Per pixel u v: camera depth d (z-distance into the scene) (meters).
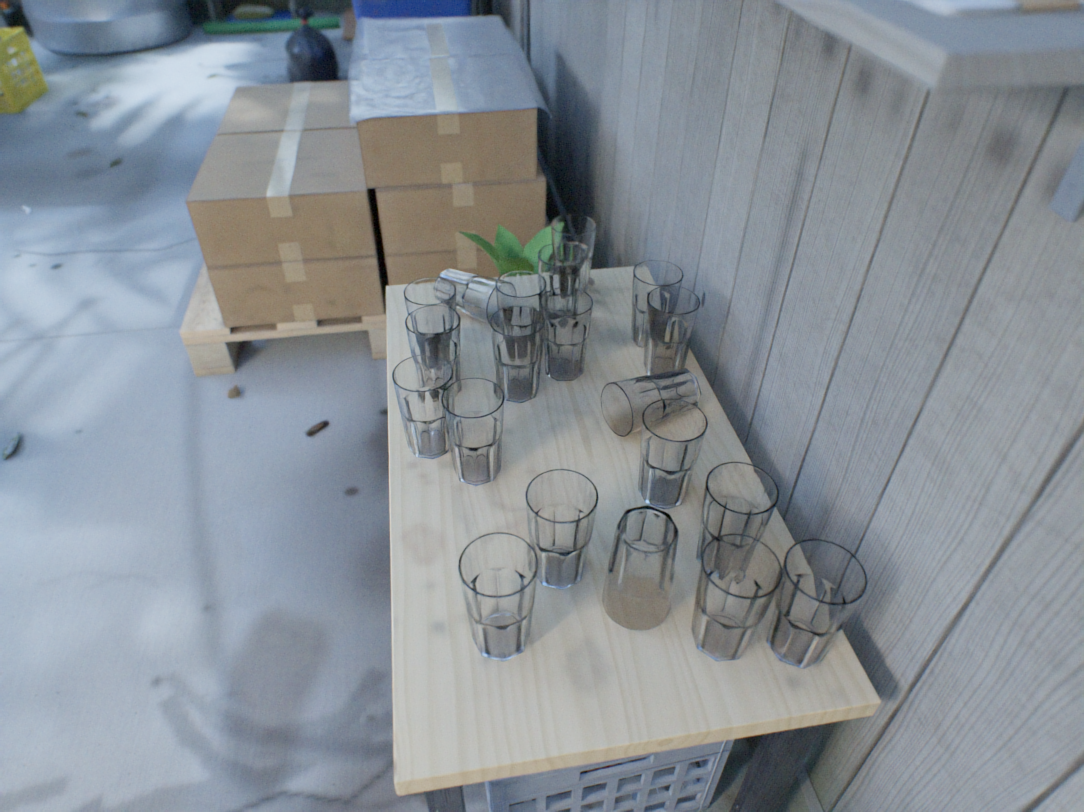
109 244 2.477
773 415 1.045
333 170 1.785
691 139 1.248
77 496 1.619
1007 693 0.644
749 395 1.118
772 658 0.801
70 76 3.820
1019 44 0.371
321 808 1.137
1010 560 0.625
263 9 4.630
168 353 2.018
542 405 1.119
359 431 1.787
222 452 1.728
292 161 1.820
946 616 0.714
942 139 0.656
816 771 1.021
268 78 3.827
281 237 1.740
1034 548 0.598
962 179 0.637
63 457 1.710
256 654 1.334
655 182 1.464
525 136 1.686
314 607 1.410
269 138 1.938
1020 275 0.583
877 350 0.784
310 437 1.770
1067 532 0.564
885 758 0.847
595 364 1.198
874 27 0.414
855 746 0.909
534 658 0.799
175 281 2.302
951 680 0.717
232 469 1.686
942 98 0.651
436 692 0.768
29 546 1.514
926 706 0.761
